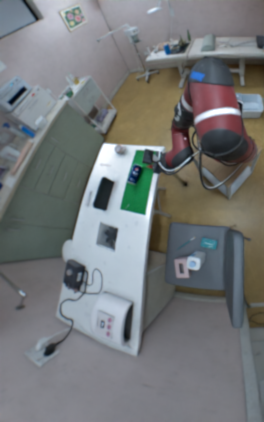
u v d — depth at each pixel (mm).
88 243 520
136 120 2054
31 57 839
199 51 1928
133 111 2172
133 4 1754
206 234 847
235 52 1870
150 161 635
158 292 597
